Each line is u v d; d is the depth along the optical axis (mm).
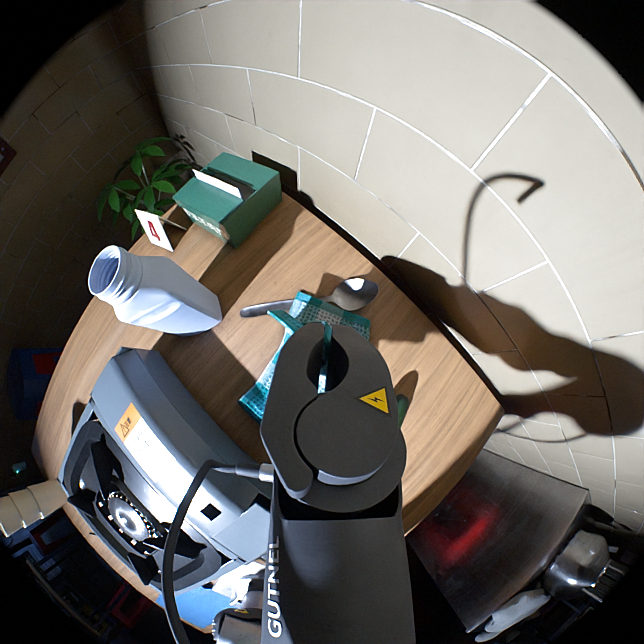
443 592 240
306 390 101
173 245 278
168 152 528
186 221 286
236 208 230
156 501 144
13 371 242
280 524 64
